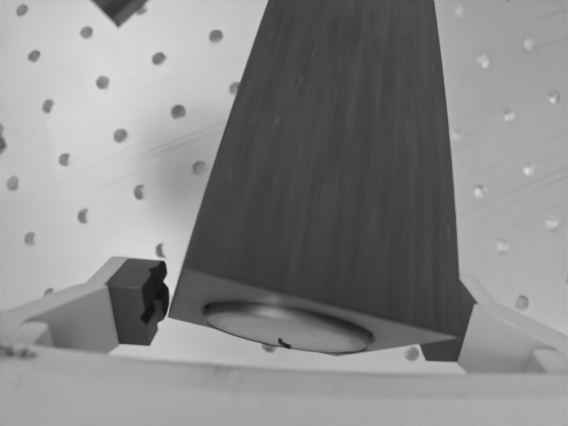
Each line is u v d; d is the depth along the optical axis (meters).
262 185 0.068
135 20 0.301
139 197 0.304
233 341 0.288
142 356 0.287
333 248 0.067
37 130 0.295
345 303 0.064
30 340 0.063
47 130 0.295
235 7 0.302
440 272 0.073
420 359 0.288
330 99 0.083
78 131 0.296
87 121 0.296
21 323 0.067
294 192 0.070
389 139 0.084
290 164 0.072
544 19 0.304
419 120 0.091
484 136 0.298
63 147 0.295
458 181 0.296
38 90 0.297
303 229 0.067
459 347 0.087
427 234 0.076
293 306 0.067
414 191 0.080
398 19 0.108
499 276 0.292
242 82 0.077
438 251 0.076
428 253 0.074
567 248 0.294
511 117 0.302
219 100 0.298
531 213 0.295
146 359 0.052
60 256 0.290
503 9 0.304
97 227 0.292
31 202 0.292
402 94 0.093
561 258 0.293
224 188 0.065
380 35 0.101
